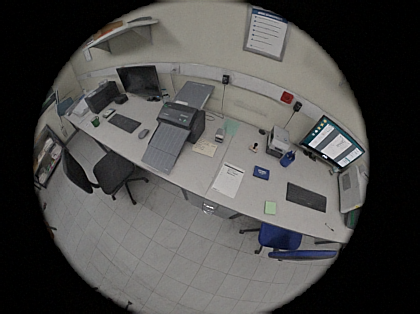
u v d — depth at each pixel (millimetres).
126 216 1283
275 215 650
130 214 1301
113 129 1005
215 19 440
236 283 910
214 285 909
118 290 741
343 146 509
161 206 1380
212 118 1063
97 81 1357
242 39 511
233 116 1078
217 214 1212
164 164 788
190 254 1108
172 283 910
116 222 1229
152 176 1573
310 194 685
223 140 936
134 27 466
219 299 801
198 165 823
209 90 858
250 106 916
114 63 984
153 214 1325
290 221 621
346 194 578
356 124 432
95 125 1011
